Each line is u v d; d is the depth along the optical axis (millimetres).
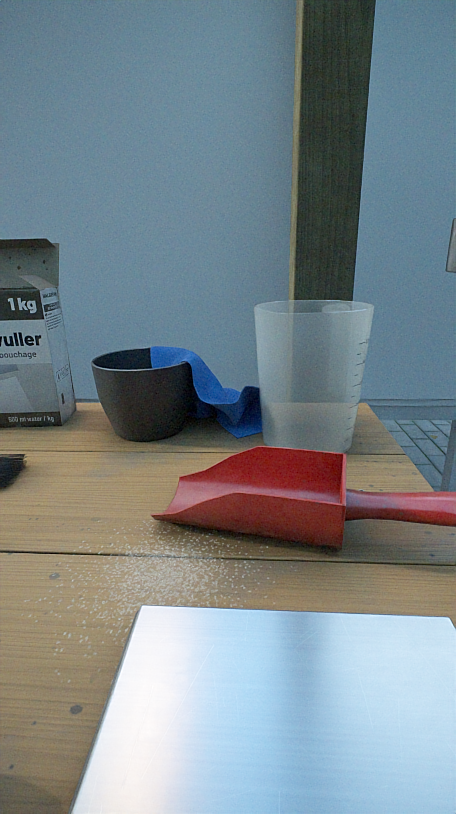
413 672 180
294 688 175
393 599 246
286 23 744
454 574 264
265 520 275
